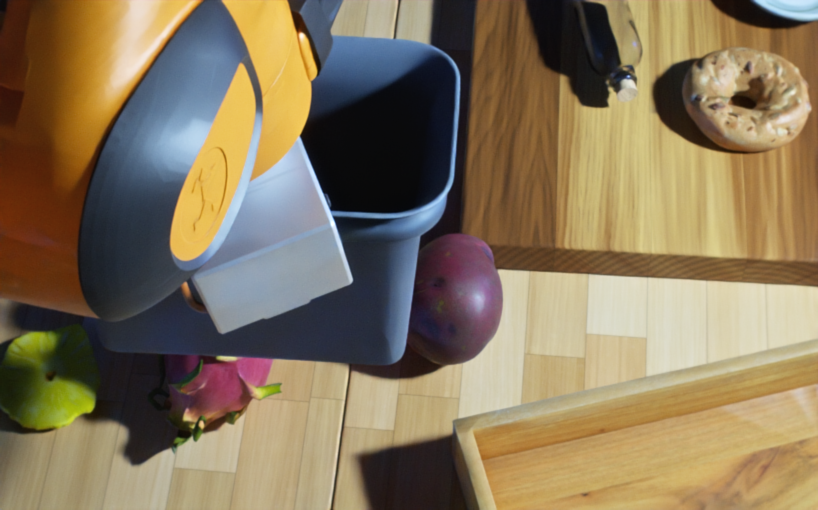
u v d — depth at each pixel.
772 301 1.142
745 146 1.165
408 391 1.106
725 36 1.240
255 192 0.706
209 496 1.063
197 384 1.051
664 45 1.236
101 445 1.084
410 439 1.085
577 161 1.175
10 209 0.531
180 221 0.551
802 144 1.181
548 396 1.102
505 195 1.159
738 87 1.194
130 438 1.087
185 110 0.542
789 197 1.155
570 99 1.207
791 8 1.243
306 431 1.089
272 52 0.637
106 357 1.122
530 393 1.103
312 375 1.113
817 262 1.125
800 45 1.234
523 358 1.119
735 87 1.194
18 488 1.067
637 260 1.138
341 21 1.294
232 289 0.709
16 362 1.111
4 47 0.535
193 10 0.557
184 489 1.066
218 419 1.095
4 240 0.536
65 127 0.526
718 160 1.174
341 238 0.740
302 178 0.706
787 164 1.171
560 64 1.226
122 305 0.555
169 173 0.535
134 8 0.537
